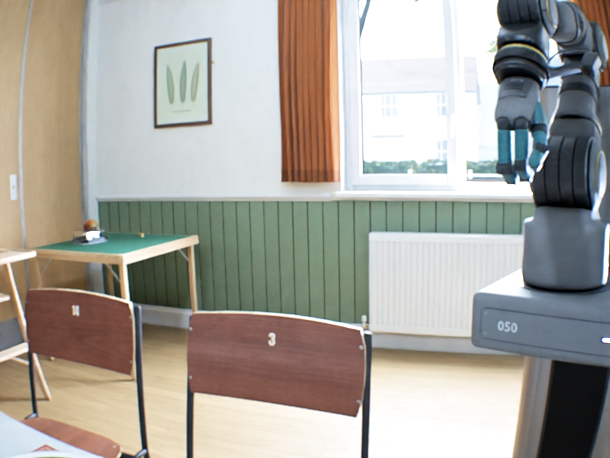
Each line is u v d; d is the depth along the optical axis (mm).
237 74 3425
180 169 3642
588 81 741
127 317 1282
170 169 3668
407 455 2022
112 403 2480
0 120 2955
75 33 3565
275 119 3380
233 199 3522
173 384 2765
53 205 3508
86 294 1332
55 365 2928
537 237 708
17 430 713
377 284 3202
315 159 3221
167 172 3679
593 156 661
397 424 2300
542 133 495
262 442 2162
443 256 3054
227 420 2364
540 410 944
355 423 2328
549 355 649
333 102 3157
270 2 3294
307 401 1105
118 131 3778
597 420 863
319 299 3426
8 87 2987
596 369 865
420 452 2039
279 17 3232
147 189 3750
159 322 3832
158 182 3712
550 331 645
